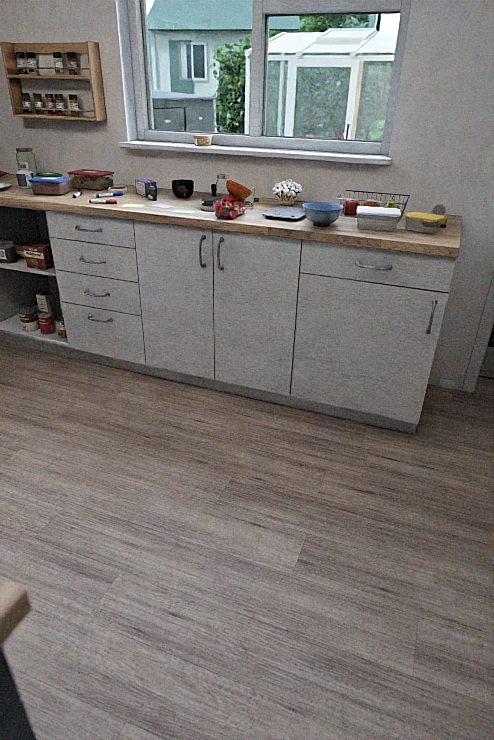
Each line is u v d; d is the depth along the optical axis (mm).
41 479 2025
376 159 2282
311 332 2226
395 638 1465
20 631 1460
